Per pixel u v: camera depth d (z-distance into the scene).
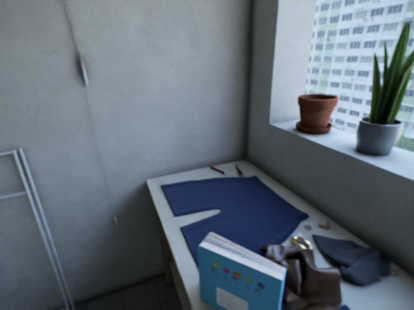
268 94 1.143
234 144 1.393
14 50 0.886
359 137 0.799
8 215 1.090
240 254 0.514
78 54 0.954
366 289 0.627
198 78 1.173
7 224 1.102
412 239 0.661
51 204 1.141
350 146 0.865
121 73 1.042
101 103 1.058
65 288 1.245
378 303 0.591
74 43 0.943
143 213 1.343
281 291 0.470
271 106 1.147
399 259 0.704
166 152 1.256
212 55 1.156
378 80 0.742
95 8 0.926
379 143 0.756
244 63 1.231
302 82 1.161
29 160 1.038
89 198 1.198
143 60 1.055
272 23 1.030
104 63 1.005
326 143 0.902
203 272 0.570
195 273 0.694
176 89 1.154
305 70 1.142
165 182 1.200
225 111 1.293
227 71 1.213
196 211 0.960
